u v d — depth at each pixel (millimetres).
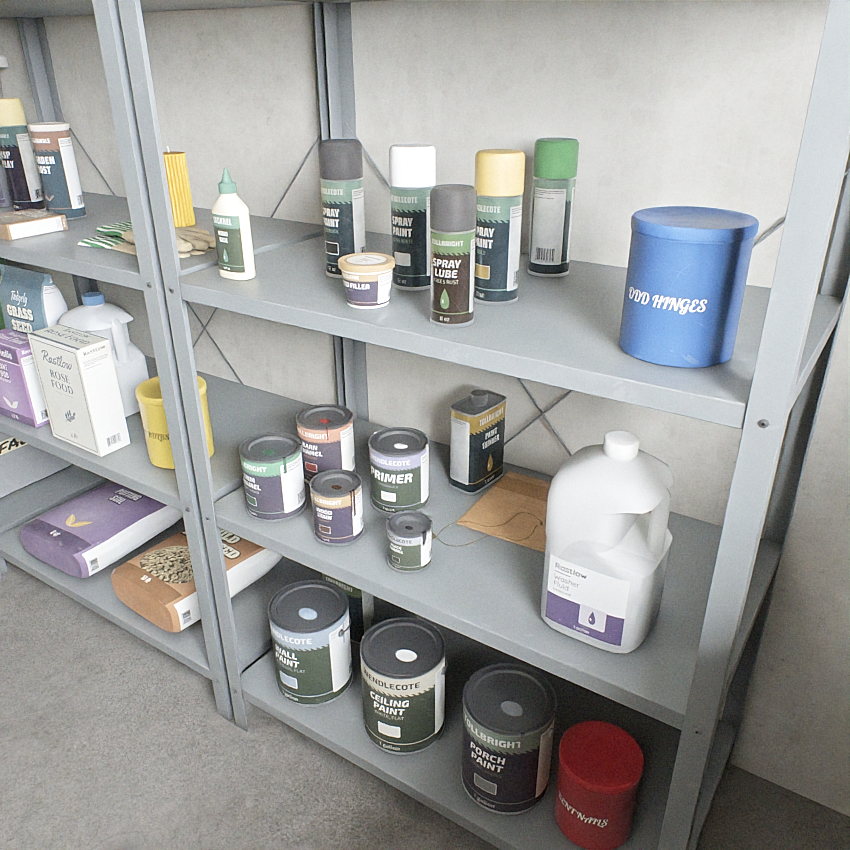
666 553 1027
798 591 1299
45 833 1390
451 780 1348
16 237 1444
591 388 841
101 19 1042
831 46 603
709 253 782
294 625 1433
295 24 1430
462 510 1362
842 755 1371
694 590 1156
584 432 1416
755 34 1030
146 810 1431
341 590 1527
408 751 1396
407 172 1046
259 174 1622
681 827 1010
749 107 1067
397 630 1426
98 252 1348
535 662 1050
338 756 1539
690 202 1158
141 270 1203
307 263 1268
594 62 1159
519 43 1211
